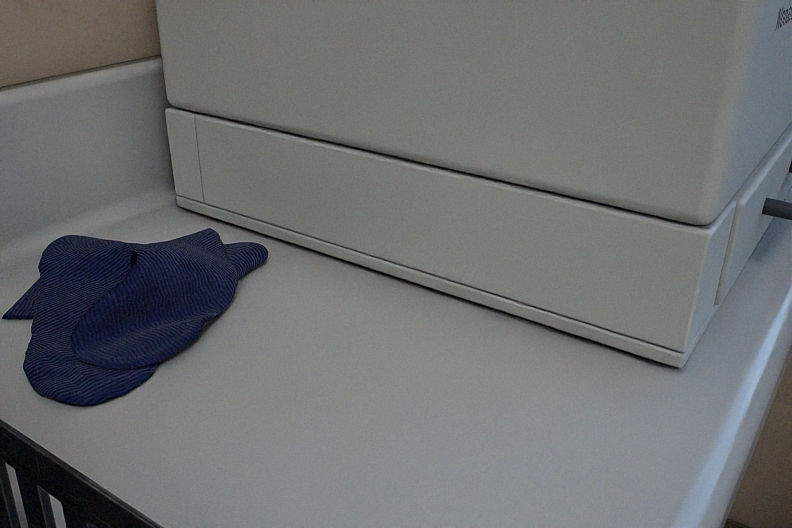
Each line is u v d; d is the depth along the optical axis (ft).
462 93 1.216
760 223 1.455
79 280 1.398
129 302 1.211
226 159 1.605
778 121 1.362
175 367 1.193
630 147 1.090
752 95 1.056
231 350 1.239
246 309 1.360
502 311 1.360
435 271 1.389
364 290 1.428
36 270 1.492
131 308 1.222
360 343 1.261
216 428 1.059
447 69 1.215
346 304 1.379
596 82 1.082
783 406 3.757
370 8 1.256
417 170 1.326
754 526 4.105
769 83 1.158
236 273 1.406
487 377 1.175
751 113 1.088
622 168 1.108
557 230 1.210
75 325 1.277
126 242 1.490
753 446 1.147
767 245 1.624
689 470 0.987
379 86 1.305
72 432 1.047
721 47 0.969
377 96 1.316
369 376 1.176
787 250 1.601
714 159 1.030
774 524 4.029
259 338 1.273
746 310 1.369
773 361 1.253
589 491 0.952
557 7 1.074
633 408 1.107
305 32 1.354
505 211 1.253
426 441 1.038
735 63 0.970
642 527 0.898
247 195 1.610
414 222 1.374
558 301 1.259
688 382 1.166
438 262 1.377
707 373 1.188
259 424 1.068
